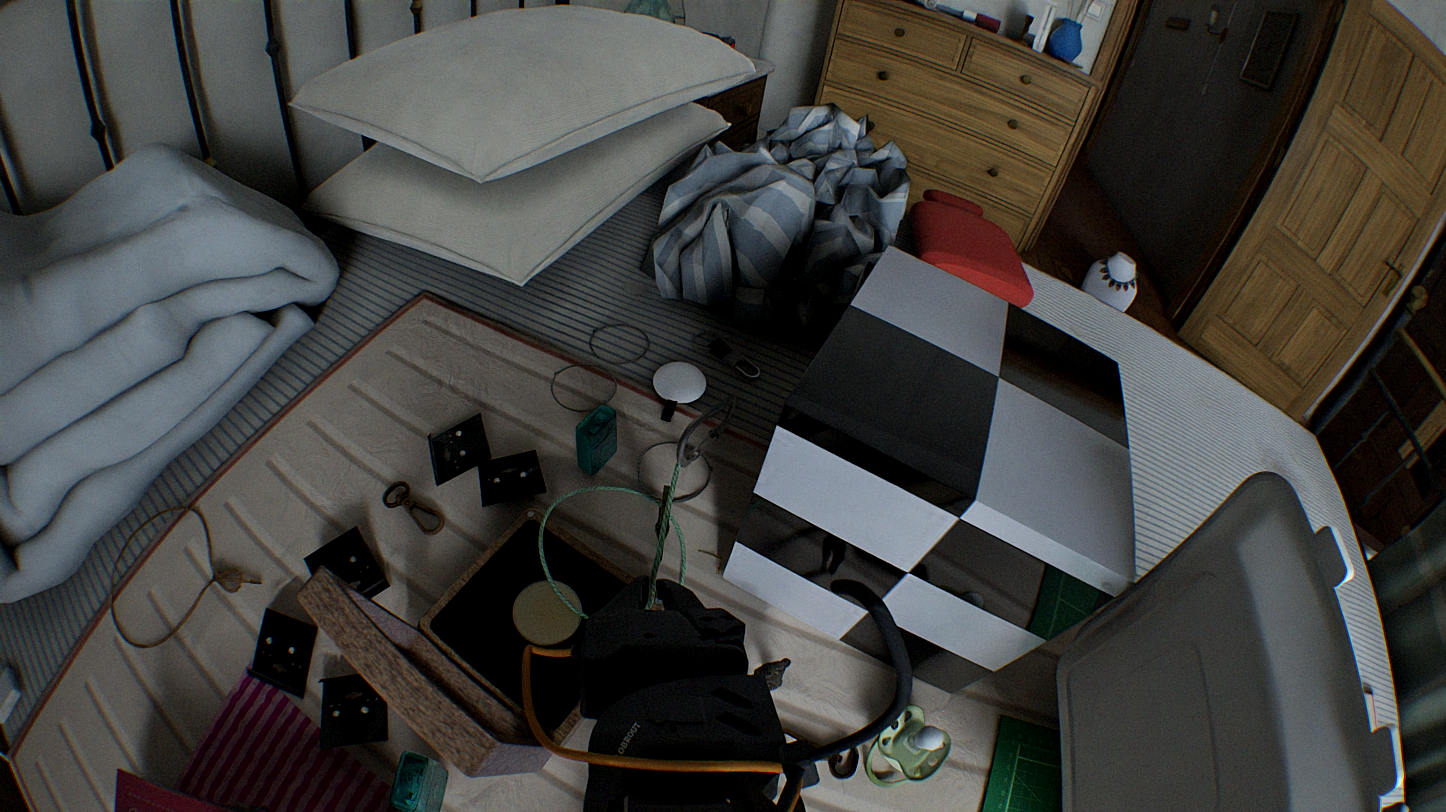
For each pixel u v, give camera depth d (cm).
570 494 39.3
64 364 20.3
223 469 35.0
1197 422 61.6
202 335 34.3
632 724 15.1
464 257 50.9
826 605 33.0
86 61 22.1
